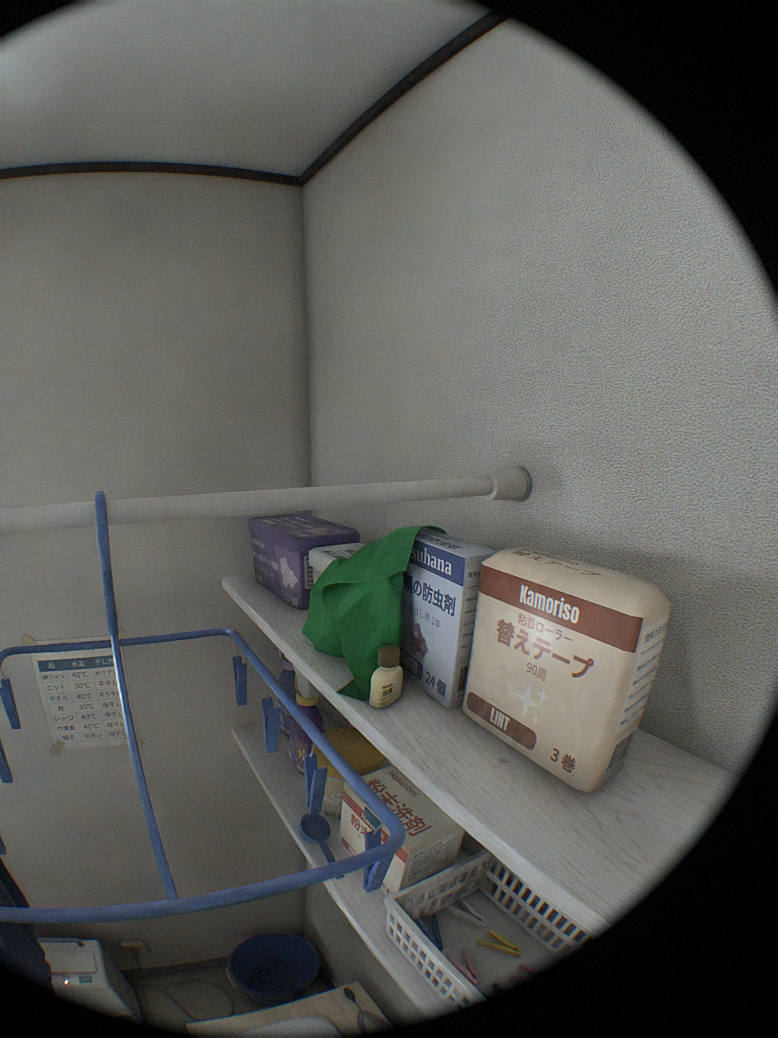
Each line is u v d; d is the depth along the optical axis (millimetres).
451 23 334
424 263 569
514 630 327
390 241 630
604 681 242
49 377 770
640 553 327
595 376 359
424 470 626
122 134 635
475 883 449
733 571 235
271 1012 641
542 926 335
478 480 439
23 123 523
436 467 602
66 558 821
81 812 878
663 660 295
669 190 225
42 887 855
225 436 896
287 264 892
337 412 842
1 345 729
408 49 412
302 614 679
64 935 886
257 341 893
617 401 340
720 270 208
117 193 754
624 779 250
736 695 215
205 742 961
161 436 855
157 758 927
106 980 692
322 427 901
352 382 784
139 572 872
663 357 285
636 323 304
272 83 524
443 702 413
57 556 814
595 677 250
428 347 590
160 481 865
